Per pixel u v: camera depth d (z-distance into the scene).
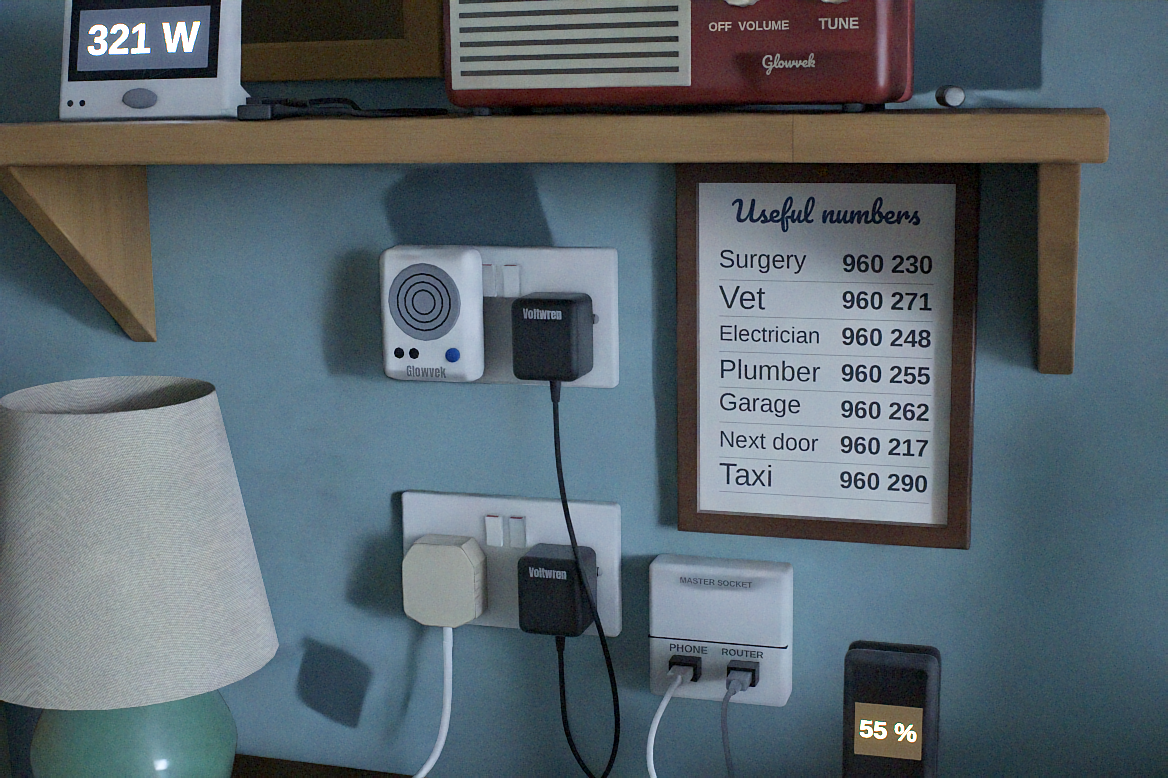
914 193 0.917
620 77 0.818
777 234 0.945
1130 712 0.937
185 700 0.916
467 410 1.028
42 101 1.080
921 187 0.915
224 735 0.934
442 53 0.980
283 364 1.061
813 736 0.998
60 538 0.851
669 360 0.982
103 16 0.932
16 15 1.074
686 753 1.025
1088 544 0.927
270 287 1.054
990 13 0.891
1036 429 0.924
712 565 0.976
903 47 0.806
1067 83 0.885
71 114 0.936
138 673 0.855
